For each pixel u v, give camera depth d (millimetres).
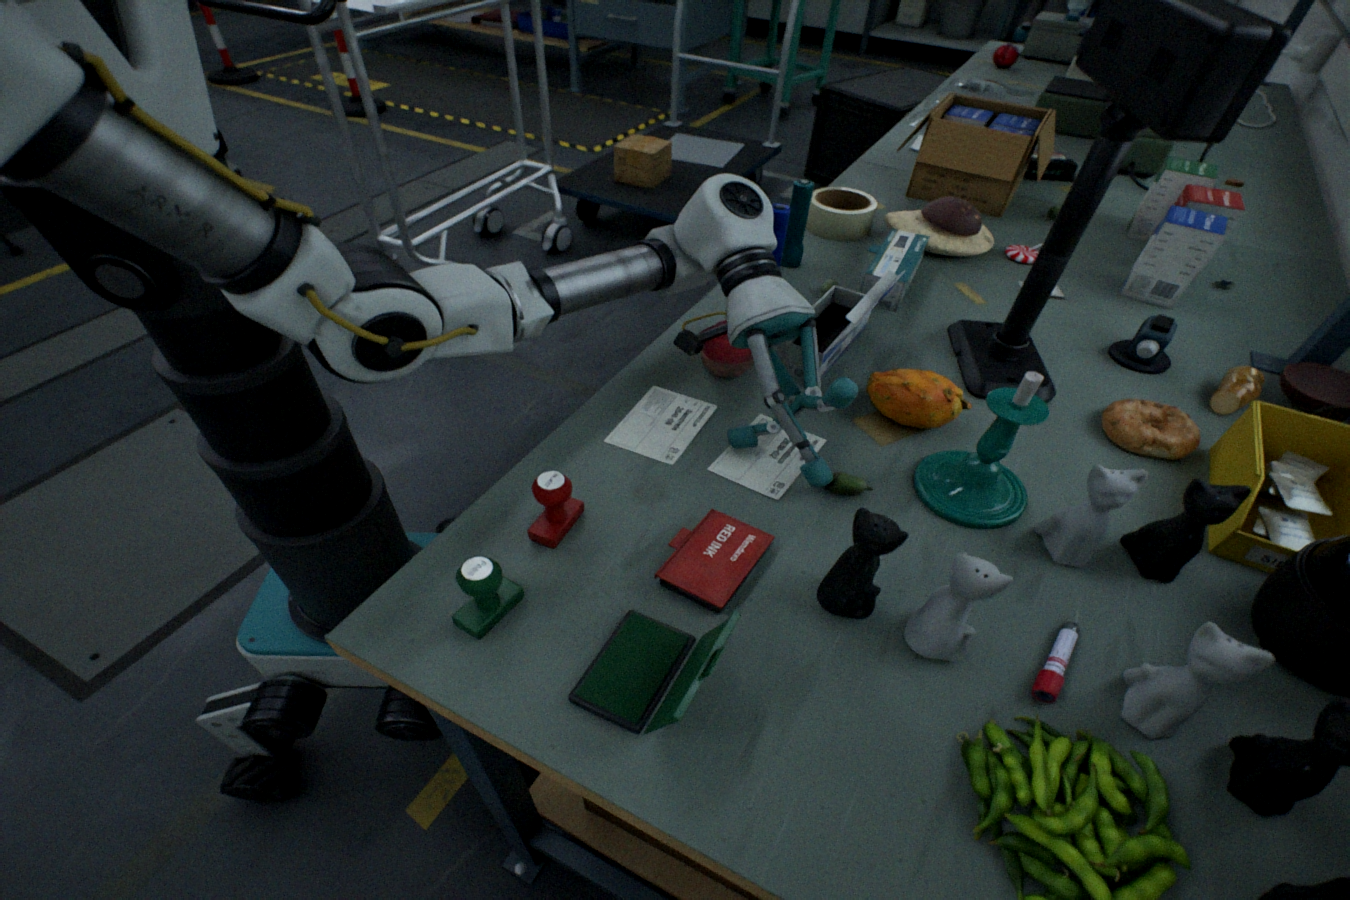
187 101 509
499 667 503
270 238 445
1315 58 1558
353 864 1067
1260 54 461
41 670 1280
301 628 934
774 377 630
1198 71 476
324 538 782
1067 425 729
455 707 479
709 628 534
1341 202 1191
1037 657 524
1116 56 585
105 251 507
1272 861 424
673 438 691
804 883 407
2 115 321
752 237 670
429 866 1069
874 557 502
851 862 416
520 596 537
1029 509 638
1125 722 488
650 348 803
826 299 831
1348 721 389
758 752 464
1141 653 529
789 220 911
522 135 2425
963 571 458
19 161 342
